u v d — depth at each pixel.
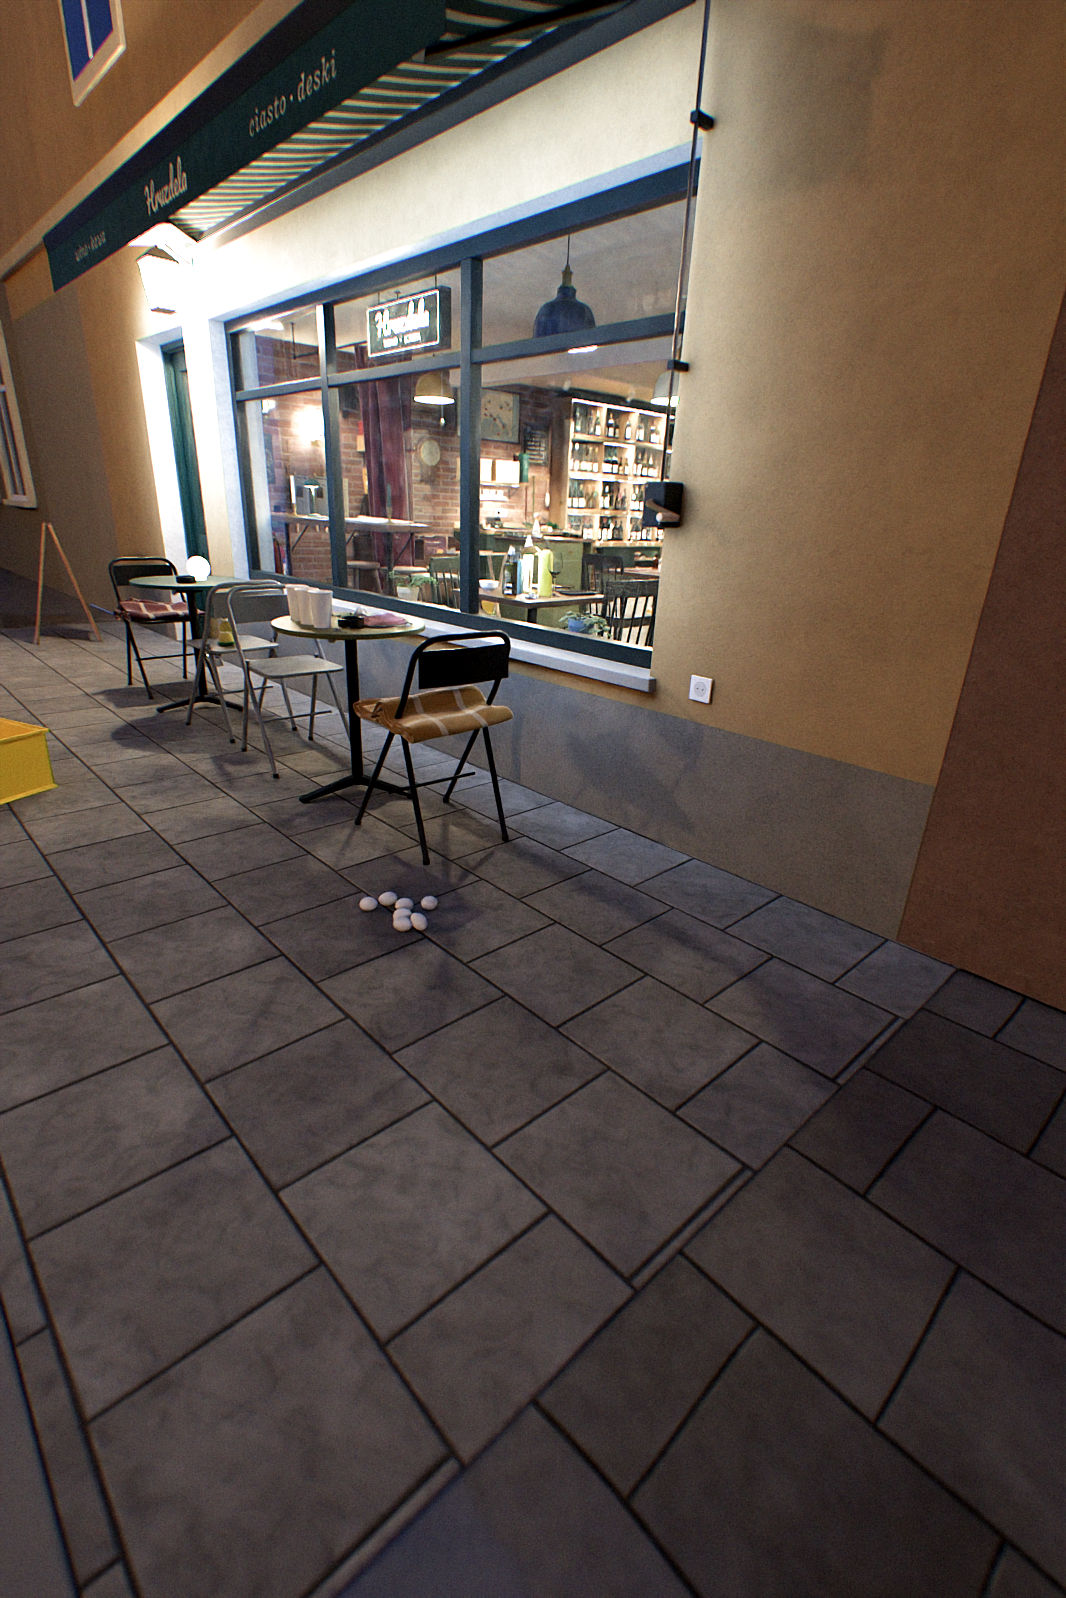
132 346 5.581
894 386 1.914
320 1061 1.675
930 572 1.952
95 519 7.274
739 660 2.425
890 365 1.910
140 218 3.017
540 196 2.583
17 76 6.067
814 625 2.214
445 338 3.405
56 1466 0.964
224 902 2.310
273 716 4.280
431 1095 1.596
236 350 4.706
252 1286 1.194
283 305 4.119
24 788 3.028
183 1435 1.000
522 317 5.863
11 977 1.917
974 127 1.677
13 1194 1.333
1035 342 1.685
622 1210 1.351
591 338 2.687
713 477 2.344
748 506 2.281
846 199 1.897
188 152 2.609
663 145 2.217
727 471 2.305
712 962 2.108
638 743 2.822
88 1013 1.798
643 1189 1.394
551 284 4.962
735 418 2.247
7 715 4.087
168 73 4.266
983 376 1.771
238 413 4.823
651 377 8.247
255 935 2.145
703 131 2.121
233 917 2.231
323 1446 0.995
